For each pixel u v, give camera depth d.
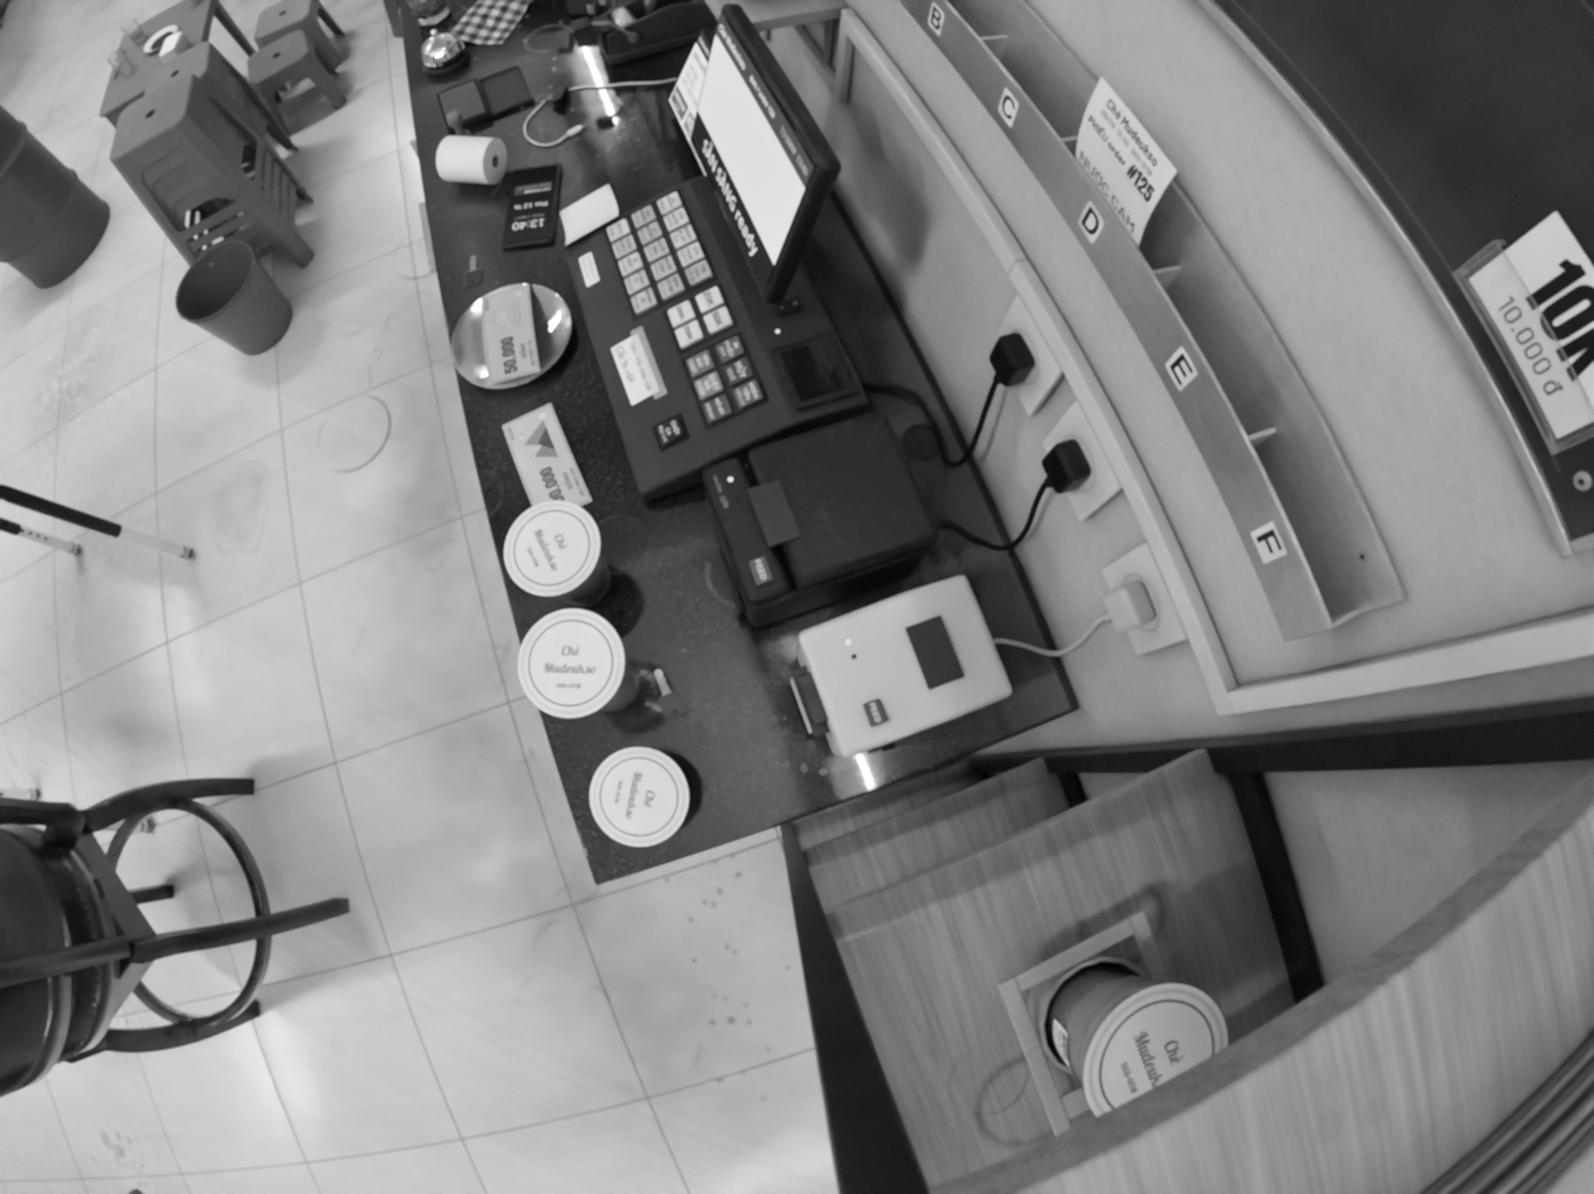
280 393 1.816
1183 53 0.290
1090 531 0.607
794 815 0.720
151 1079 1.416
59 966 0.754
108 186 2.055
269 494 1.751
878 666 0.633
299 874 1.551
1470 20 0.141
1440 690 0.286
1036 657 0.752
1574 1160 0.093
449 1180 1.399
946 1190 0.134
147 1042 1.081
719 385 0.738
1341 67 0.201
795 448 0.654
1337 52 0.198
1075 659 0.720
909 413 0.808
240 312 1.642
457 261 0.858
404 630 1.675
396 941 1.523
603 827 0.645
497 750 1.618
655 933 1.537
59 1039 0.737
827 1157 1.427
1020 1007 0.411
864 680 0.633
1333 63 0.203
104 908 0.906
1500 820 0.258
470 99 0.911
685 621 0.760
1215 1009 0.334
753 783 0.727
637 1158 1.425
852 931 0.463
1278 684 0.399
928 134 0.563
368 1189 1.384
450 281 0.852
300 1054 1.456
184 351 1.860
